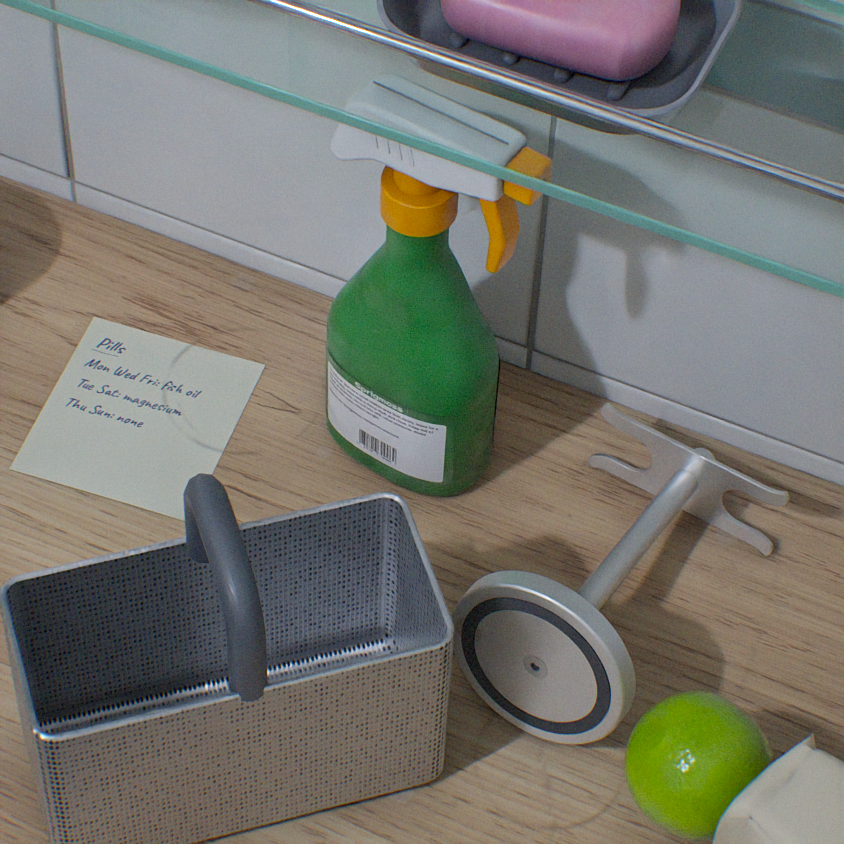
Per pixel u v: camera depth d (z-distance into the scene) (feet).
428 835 3.442
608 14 2.893
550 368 3.951
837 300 3.557
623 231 3.645
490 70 2.845
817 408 3.745
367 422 3.729
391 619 3.578
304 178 3.871
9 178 4.198
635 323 3.783
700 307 3.693
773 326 3.655
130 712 3.537
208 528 3.094
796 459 3.855
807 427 3.787
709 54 2.930
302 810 3.428
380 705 3.273
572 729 3.477
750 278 3.602
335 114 2.968
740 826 3.172
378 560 3.471
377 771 3.407
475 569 3.724
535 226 3.720
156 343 3.978
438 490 3.777
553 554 3.745
